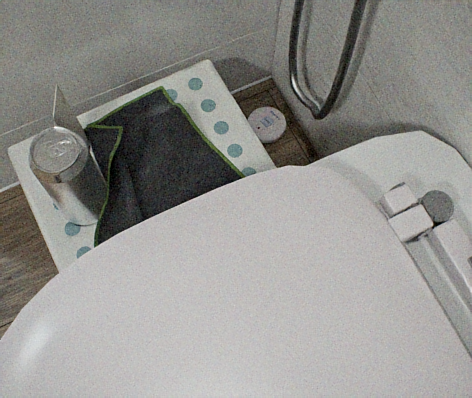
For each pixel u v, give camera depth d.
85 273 0.539
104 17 0.787
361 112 0.834
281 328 0.521
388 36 0.683
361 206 0.567
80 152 0.671
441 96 0.635
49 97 0.880
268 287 0.534
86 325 0.520
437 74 0.624
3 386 0.501
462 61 0.575
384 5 0.662
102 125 0.863
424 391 0.503
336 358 0.512
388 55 0.701
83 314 0.524
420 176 0.627
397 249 0.552
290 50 0.868
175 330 0.519
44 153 0.668
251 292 0.532
